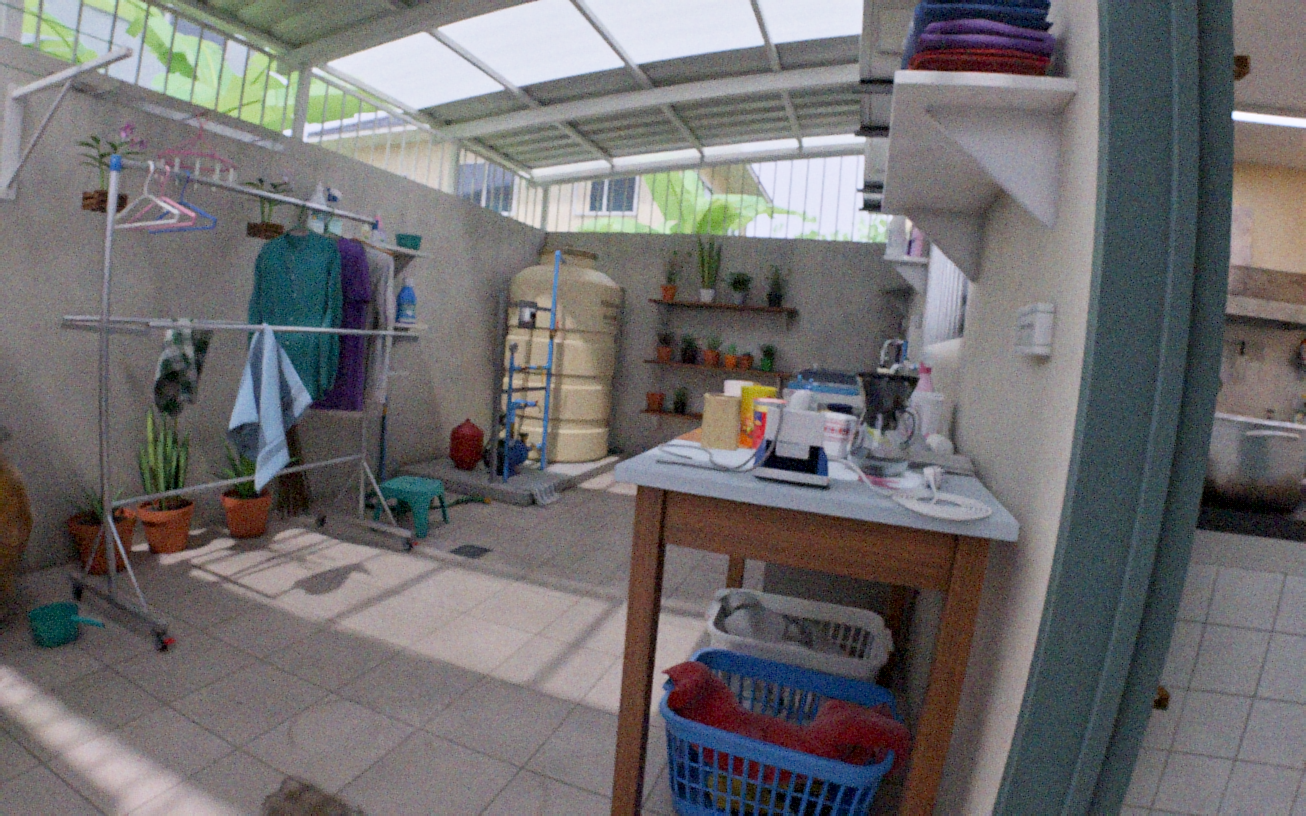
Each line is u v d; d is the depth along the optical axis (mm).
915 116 938
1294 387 3465
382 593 2161
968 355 1533
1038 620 737
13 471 1485
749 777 1146
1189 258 603
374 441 3571
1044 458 813
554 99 3791
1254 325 3535
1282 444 692
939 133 995
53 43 2497
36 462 1838
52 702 1227
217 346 2530
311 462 3127
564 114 3721
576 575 2540
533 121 3793
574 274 4275
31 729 1125
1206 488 748
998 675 872
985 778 825
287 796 1121
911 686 1724
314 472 3153
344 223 3145
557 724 1515
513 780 1285
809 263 4525
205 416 2509
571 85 3576
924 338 2771
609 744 1453
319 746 1296
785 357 4630
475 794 1225
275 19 2573
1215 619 699
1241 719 689
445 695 1583
